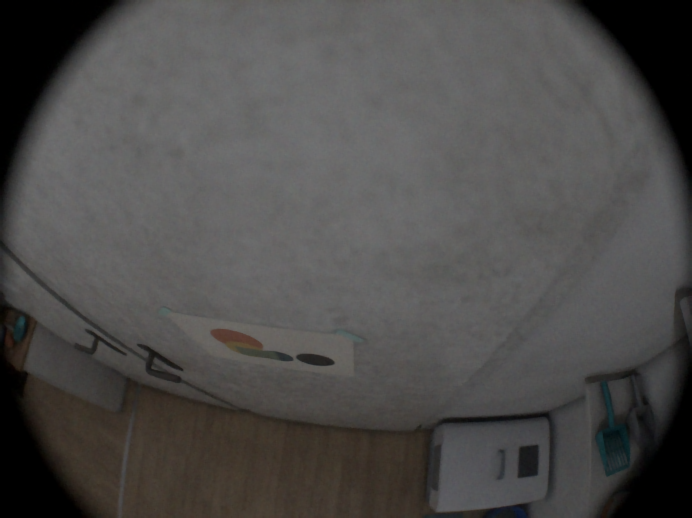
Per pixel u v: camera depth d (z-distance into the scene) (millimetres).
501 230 213
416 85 134
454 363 473
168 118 157
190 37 113
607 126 120
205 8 100
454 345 407
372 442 1499
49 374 1074
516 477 977
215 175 198
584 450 789
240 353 553
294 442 1531
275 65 131
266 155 182
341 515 1293
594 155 140
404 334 389
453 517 1214
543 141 144
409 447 1463
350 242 247
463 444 1099
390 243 243
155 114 153
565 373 614
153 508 1286
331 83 139
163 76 131
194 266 306
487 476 1006
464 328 359
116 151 177
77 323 685
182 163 189
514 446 1053
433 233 227
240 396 1077
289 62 129
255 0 99
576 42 89
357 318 363
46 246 313
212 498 1354
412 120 152
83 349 722
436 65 123
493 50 109
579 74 103
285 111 155
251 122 161
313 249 260
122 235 270
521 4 84
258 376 705
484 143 156
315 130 164
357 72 132
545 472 957
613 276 281
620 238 229
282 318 388
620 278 282
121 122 155
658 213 187
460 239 228
